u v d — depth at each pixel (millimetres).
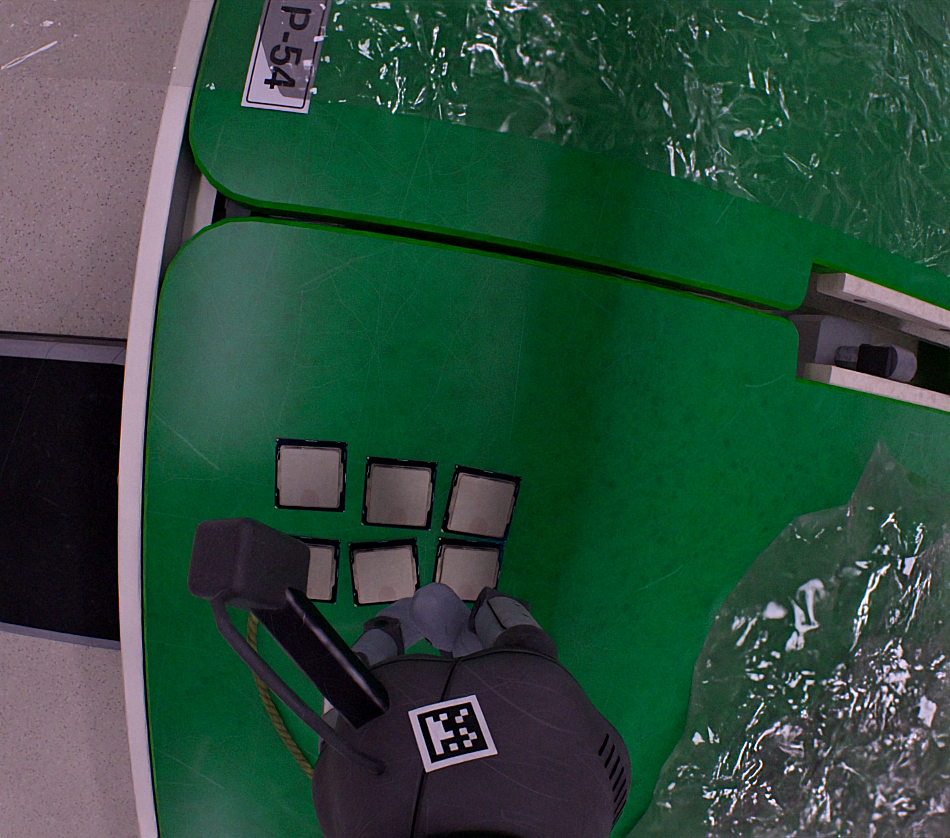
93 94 926
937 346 526
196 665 313
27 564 799
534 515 331
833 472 363
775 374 344
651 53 302
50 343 769
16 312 963
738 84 313
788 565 368
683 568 353
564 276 314
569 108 300
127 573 305
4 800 1092
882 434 367
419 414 312
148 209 279
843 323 433
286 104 276
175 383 289
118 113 942
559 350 319
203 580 123
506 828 111
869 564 382
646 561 348
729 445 345
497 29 287
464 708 135
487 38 287
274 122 278
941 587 404
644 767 375
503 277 309
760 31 310
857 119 329
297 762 332
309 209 289
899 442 371
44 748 1093
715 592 360
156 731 315
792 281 337
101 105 933
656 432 336
